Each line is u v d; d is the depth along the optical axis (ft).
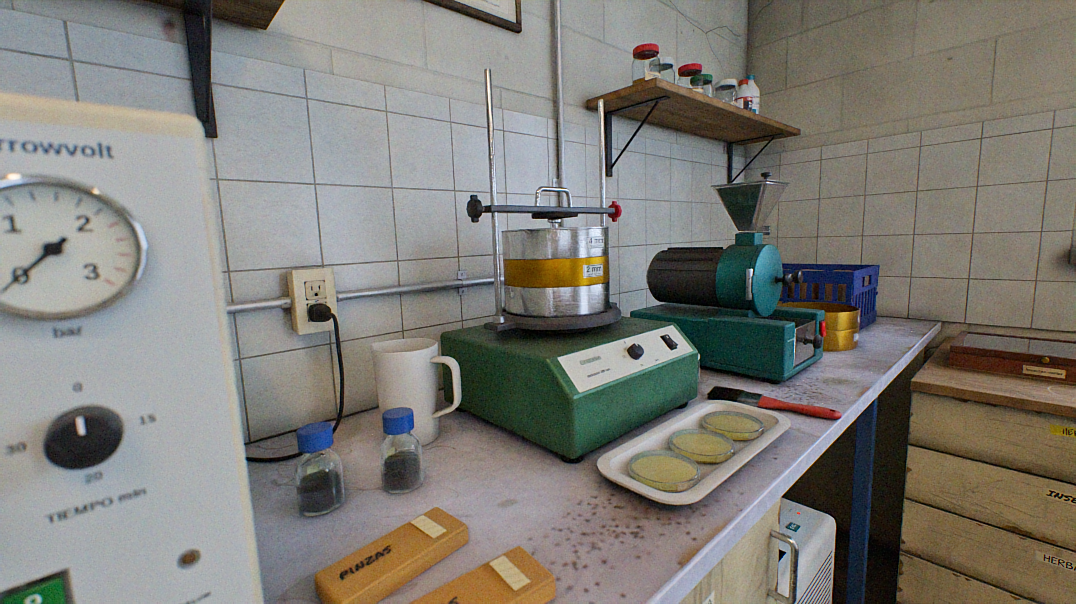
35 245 0.774
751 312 3.516
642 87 3.775
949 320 5.108
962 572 3.668
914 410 3.778
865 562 4.056
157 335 0.899
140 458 0.895
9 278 0.758
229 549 1.009
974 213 4.861
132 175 0.857
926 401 3.714
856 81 5.501
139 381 0.886
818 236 5.972
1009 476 3.402
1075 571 3.207
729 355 3.450
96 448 0.804
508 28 3.596
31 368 0.789
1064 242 4.420
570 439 2.144
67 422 0.778
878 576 5.302
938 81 4.965
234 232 2.488
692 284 3.809
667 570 1.501
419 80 3.160
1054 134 4.389
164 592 0.937
